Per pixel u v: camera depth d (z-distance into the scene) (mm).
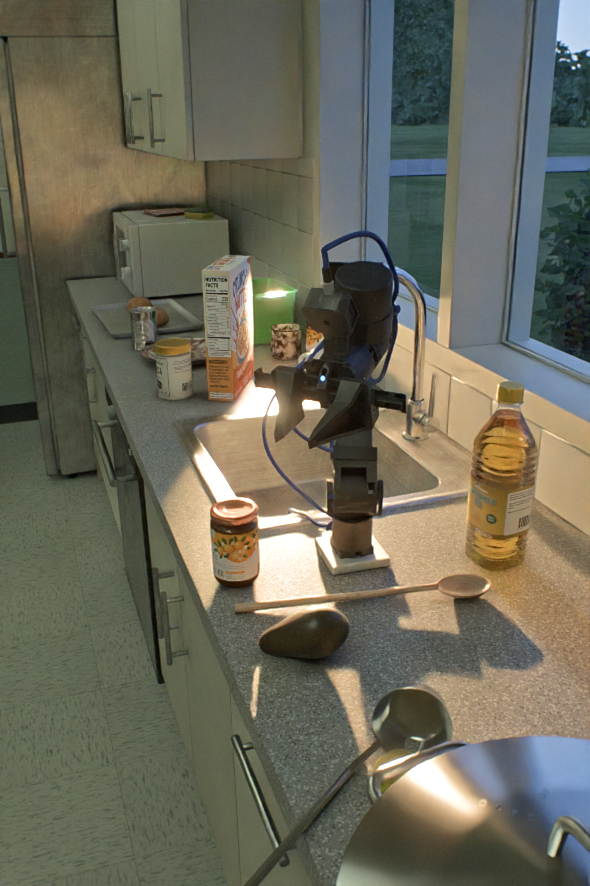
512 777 488
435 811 467
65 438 3508
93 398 3164
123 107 3104
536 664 963
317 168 2129
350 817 754
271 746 842
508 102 1451
